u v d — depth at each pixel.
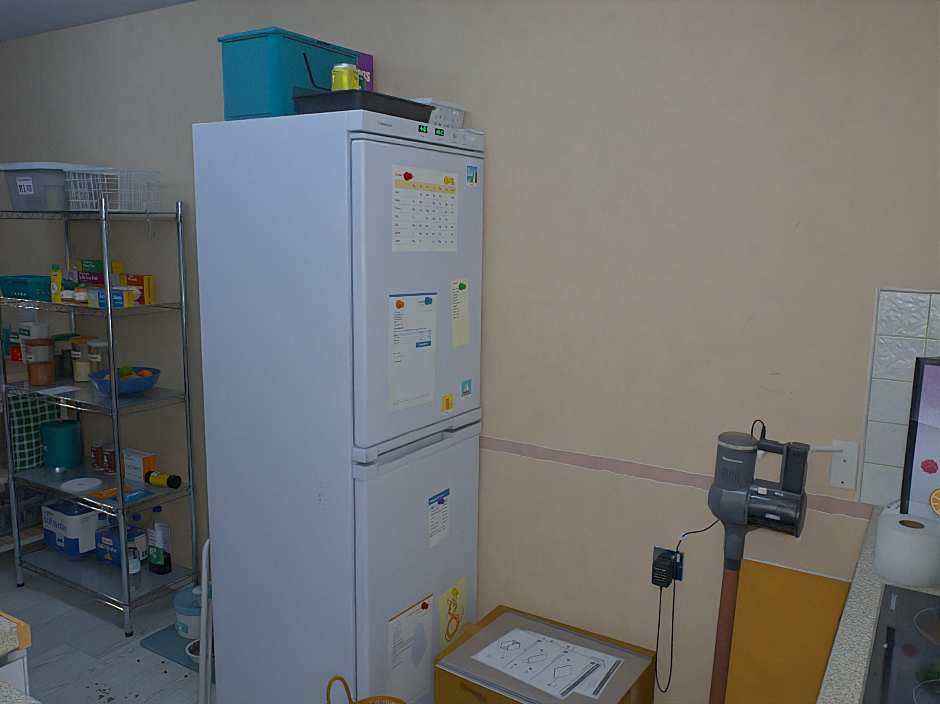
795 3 1.780
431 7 2.284
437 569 2.227
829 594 1.885
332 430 1.939
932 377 1.459
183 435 3.146
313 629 2.068
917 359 1.472
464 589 2.369
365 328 1.847
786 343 1.885
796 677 1.927
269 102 1.925
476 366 2.306
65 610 3.109
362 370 1.863
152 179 2.873
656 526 2.123
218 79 2.782
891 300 1.748
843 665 1.146
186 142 2.913
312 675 2.093
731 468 1.790
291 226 1.923
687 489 2.063
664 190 1.993
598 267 2.114
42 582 3.348
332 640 2.035
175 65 2.891
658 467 2.097
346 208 1.825
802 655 1.919
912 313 1.730
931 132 1.674
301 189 1.890
